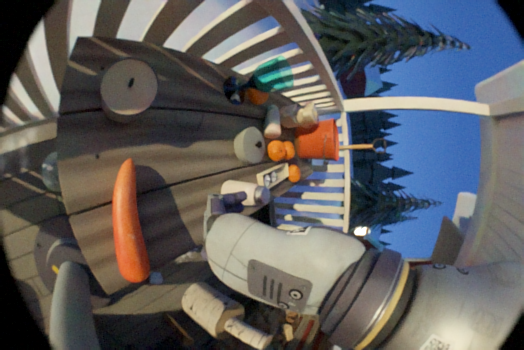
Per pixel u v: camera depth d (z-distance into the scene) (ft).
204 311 2.319
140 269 0.447
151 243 0.642
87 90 0.292
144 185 0.639
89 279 0.832
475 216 2.271
